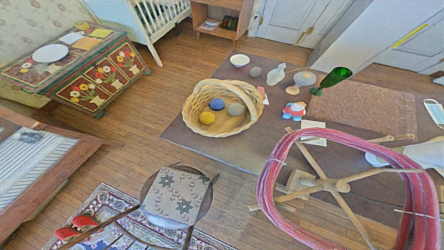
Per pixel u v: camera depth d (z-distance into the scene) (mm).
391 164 372
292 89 668
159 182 769
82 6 1321
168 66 1810
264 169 373
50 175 894
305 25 1669
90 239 1044
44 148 832
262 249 1005
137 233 1054
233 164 543
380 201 482
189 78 1716
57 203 1155
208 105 648
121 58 1339
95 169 1267
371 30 1098
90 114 1371
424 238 283
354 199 485
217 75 743
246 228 1060
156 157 1305
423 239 282
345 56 1344
